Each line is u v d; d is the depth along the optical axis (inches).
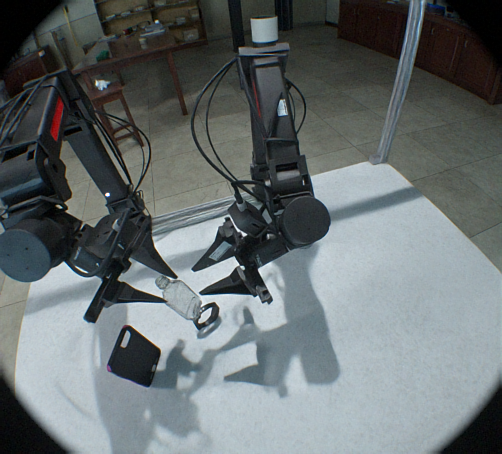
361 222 28.27
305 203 13.17
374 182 32.53
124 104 89.24
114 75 189.27
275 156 15.84
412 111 104.66
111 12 190.48
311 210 13.13
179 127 111.21
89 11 183.31
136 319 22.94
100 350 21.13
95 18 189.38
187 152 96.32
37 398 18.19
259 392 18.23
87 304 24.32
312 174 80.64
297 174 15.69
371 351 19.35
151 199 79.61
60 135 13.68
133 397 18.47
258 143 24.08
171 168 90.11
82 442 16.07
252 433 16.44
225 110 118.47
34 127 11.89
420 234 26.39
